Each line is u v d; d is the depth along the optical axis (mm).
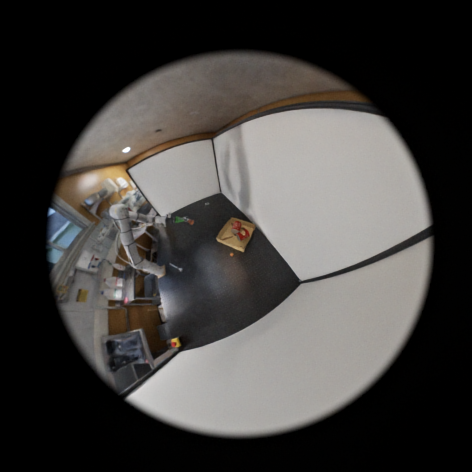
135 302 620
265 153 343
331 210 231
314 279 434
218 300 552
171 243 835
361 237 143
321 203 260
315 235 359
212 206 1181
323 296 248
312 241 390
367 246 125
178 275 643
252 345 233
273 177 416
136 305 609
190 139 1360
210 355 228
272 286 601
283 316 342
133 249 326
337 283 230
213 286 609
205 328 427
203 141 619
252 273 665
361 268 147
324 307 192
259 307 520
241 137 370
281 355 122
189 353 261
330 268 319
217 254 760
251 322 461
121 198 760
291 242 557
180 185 948
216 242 832
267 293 574
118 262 593
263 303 535
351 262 200
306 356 78
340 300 151
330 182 180
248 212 934
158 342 520
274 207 553
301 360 75
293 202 397
